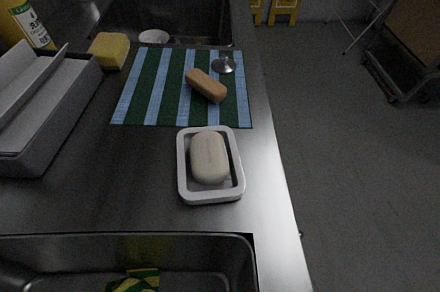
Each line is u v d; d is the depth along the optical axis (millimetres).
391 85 1723
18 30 436
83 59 463
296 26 2479
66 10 663
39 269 389
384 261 1081
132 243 312
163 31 904
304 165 1381
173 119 414
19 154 304
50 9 636
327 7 2437
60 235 291
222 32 952
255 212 311
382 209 1229
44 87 398
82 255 345
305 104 1722
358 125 1596
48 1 630
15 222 301
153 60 530
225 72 501
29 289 401
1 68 389
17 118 352
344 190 1287
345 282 1023
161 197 322
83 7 680
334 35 2359
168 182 336
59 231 294
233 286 374
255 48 577
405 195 1283
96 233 292
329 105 1718
